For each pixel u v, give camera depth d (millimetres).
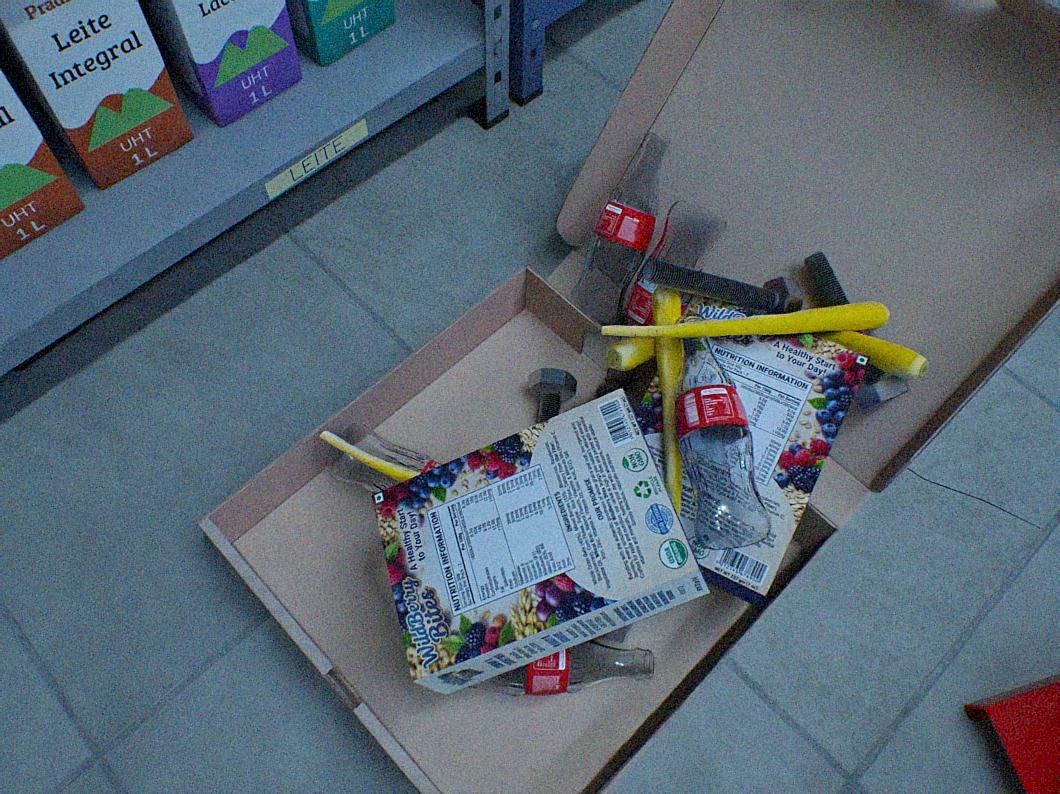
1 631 684
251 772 637
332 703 662
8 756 640
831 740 653
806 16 672
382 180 916
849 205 683
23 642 682
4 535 723
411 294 846
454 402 785
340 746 647
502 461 609
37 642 681
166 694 665
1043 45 587
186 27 688
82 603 697
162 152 764
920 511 743
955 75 622
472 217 893
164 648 681
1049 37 584
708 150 740
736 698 667
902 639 690
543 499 586
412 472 682
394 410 778
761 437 636
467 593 572
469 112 954
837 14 659
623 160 779
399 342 821
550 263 866
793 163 701
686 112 744
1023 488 754
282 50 775
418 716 655
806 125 689
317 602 696
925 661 682
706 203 751
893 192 662
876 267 681
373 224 888
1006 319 635
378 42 844
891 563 720
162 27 720
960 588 710
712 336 672
